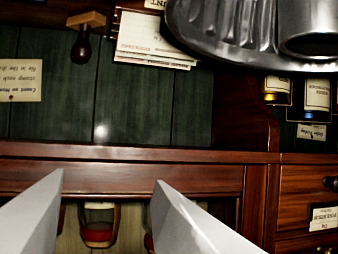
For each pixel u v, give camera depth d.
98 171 0.302
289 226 0.411
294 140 0.682
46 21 0.426
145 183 0.325
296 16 0.175
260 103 0.435
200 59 0.405
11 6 0.360
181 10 0.204
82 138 0.489
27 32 0.442
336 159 0.448
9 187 0.262
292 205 0.412
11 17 0.398
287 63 0.299
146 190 0.325
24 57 0.442
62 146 0.286
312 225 0.427
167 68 0.552
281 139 0.666
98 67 0.498
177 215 0.064
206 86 0.587
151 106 0.541
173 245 0.065
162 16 0.343
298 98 0.565
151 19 0.355
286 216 0.408
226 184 0.367
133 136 0.527
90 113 0.494
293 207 0.413
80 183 0.294
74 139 0.483
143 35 0.361
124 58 0.414
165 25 0.365
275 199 0.400
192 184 0.348
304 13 0.171
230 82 0.518
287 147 0.673
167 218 0.069
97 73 0.498
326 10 0.165
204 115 0.586
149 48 0.372
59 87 0.470
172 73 0.557
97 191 0.302
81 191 0.295
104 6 0.384
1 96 0.427
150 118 0.540
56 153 0.284
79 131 0.486
